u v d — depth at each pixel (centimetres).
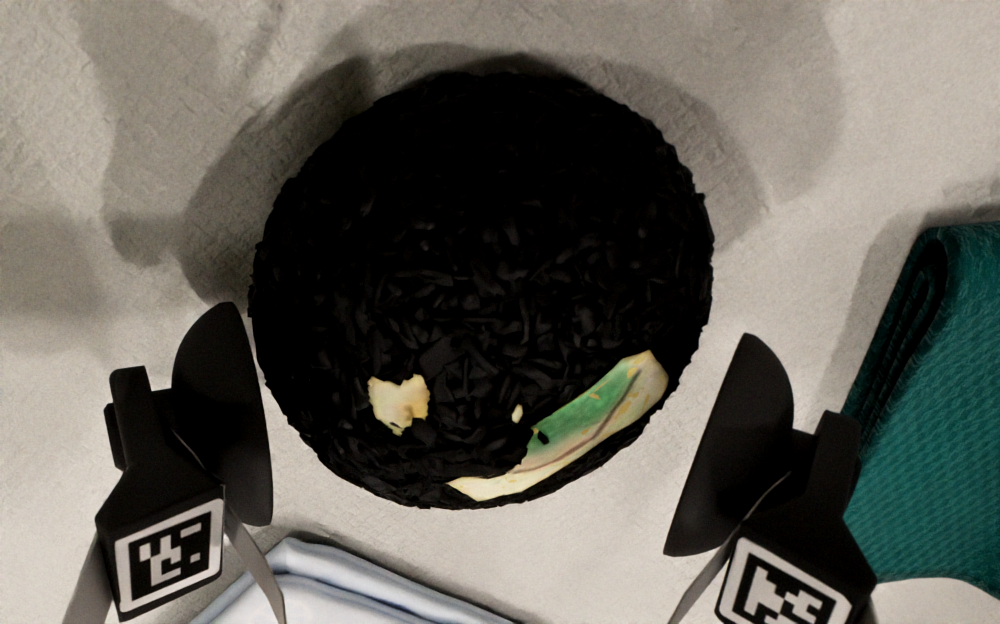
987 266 16.8
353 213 14.2
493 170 13.6
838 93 15.4
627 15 14.3
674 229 14.6
